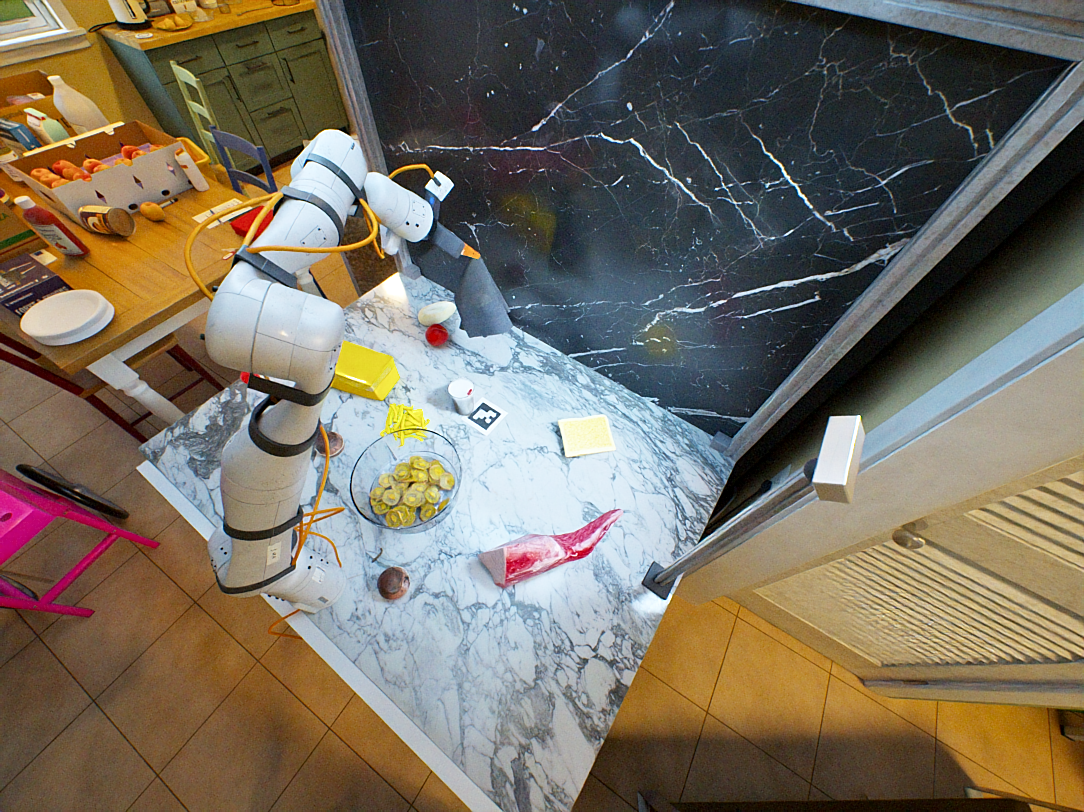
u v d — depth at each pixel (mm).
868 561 1051
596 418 1096
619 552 934
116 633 1516
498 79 787
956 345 657
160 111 2806
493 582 885
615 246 889
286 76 3094
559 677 794
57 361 1269
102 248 1577
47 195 1697
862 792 1370
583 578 899
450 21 764
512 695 774
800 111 565
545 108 771
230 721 1391
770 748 1423
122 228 1597
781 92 563
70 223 1653
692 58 594
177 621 1547
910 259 574
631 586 894
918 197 554
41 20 2364
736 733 1442
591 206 857
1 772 1293
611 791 1340
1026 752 1453
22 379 2117
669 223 783
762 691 1515
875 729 1468
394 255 1378
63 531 1708
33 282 1351
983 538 810
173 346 1739
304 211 459
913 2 432
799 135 583
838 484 359
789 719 1472
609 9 612
